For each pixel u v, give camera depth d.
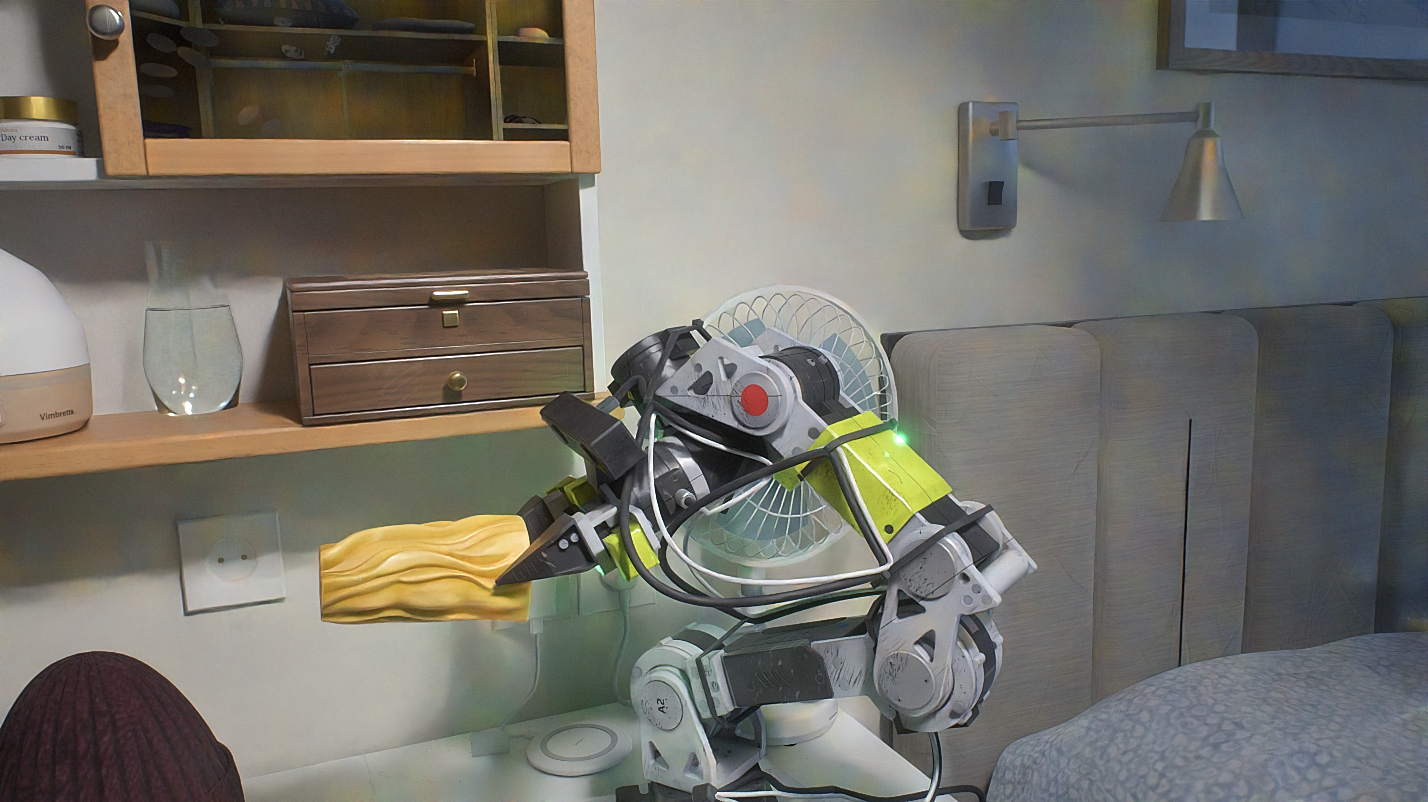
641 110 1.030
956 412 1.083
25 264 0.775
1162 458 1.191
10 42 0.817
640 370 0.742
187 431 0.781
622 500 0.656
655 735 0.767
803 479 0.675
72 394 0.777
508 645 1.049
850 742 0.983
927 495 0.660
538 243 0.999
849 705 1.221
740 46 1.061
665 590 0.621
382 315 0.805
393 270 0.951
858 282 1.151
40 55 0.826
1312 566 1.299
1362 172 1.436
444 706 1.032
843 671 0.684
